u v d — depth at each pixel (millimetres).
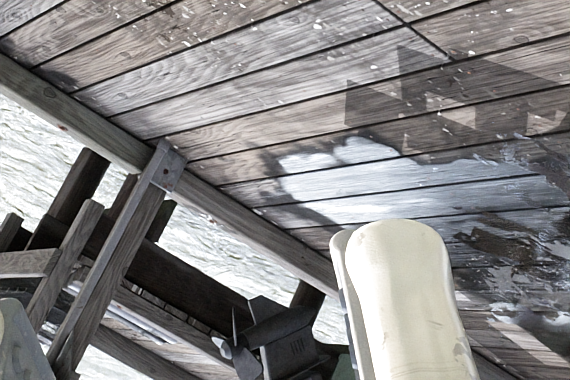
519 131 2760
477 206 3269
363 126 3126
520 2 2285
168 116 3653
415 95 2824
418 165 3187
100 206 6188
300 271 4205
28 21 3474
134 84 3531
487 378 4545
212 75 3226
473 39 2482
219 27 2940
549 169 2872
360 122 3095
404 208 3513
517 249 3423
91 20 3237
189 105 3497
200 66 3206
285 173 3670
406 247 140
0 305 145
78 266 6218
